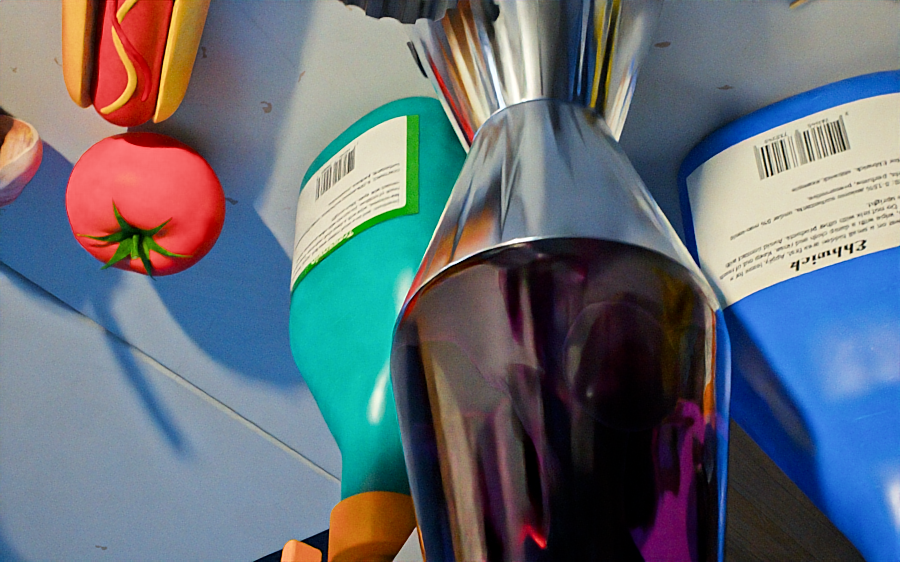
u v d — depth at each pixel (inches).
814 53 20.74
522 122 16.86
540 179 15.61
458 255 14.96
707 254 20.53
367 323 19.14
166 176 20.72
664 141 22.06
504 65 17.59
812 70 20.98
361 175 20.60
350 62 20.86
